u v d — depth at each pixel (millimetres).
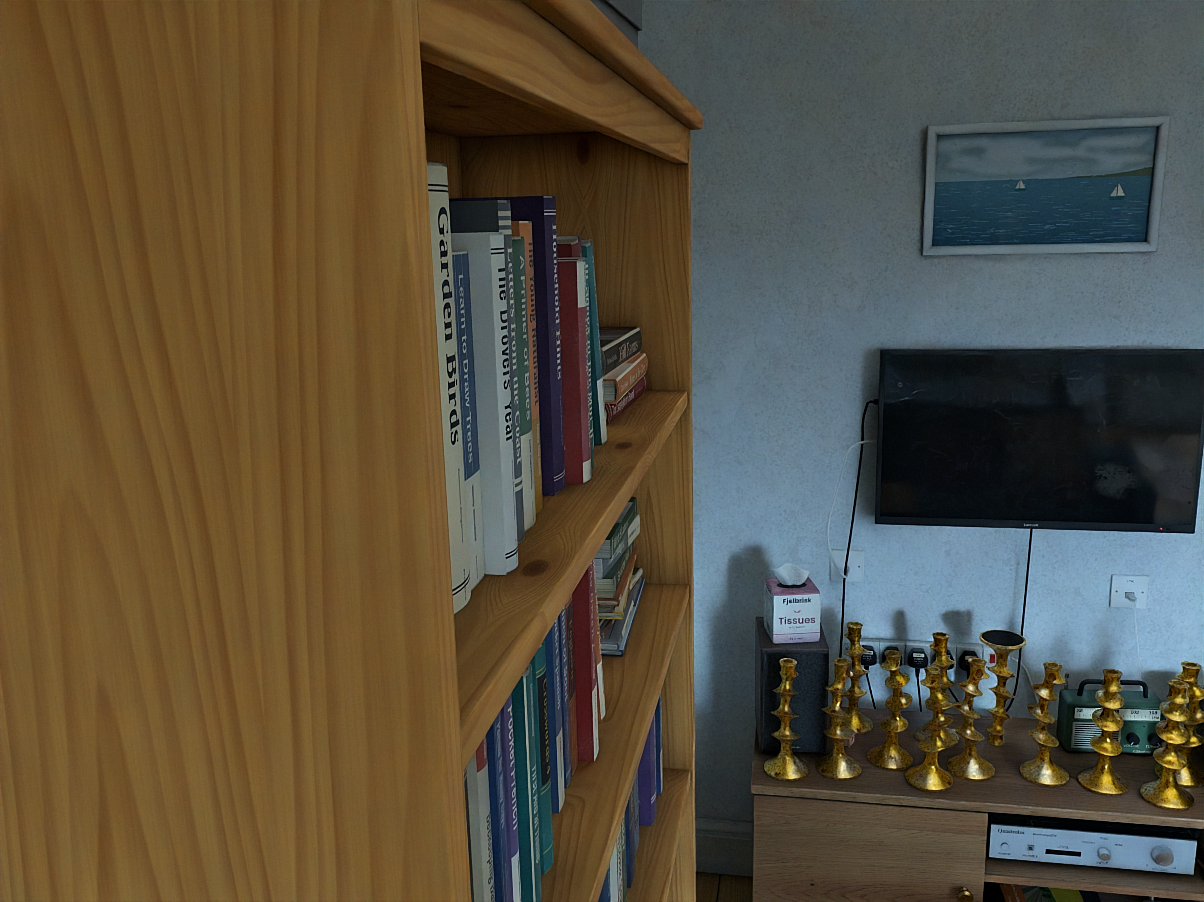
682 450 1312
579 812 835
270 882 435
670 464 1319
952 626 2642
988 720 2586
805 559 2676
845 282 2507
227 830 433
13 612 430
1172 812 2174
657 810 1311
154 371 393
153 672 423
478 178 1285
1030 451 2421
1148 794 2220
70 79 374
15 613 429
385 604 396
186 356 389
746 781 2844
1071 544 2542
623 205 1259
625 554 1234
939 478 2474
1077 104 2329
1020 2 2306
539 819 747
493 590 606
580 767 903
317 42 354
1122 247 2356
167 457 400
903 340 2511
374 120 356
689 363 1286
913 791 2277
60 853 453
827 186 2467
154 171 375
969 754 2339
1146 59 2284
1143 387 2344
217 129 367
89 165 379
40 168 383
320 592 400
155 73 367
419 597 393
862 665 2710
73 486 411
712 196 2522
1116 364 2344
